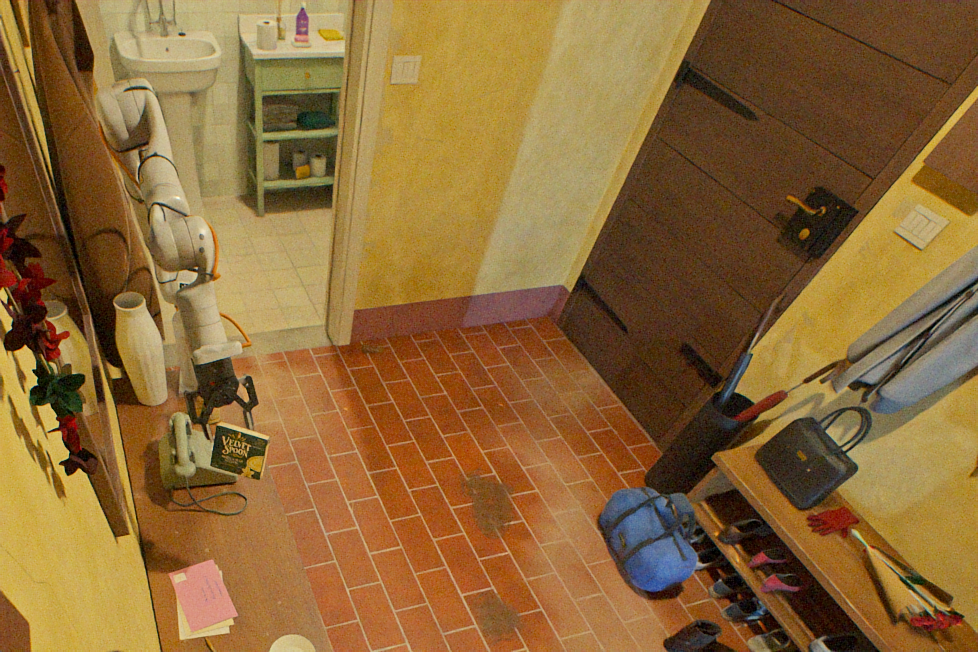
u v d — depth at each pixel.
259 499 1.438
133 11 2.931
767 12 1.942
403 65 2.068
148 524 1.376
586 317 3.047
